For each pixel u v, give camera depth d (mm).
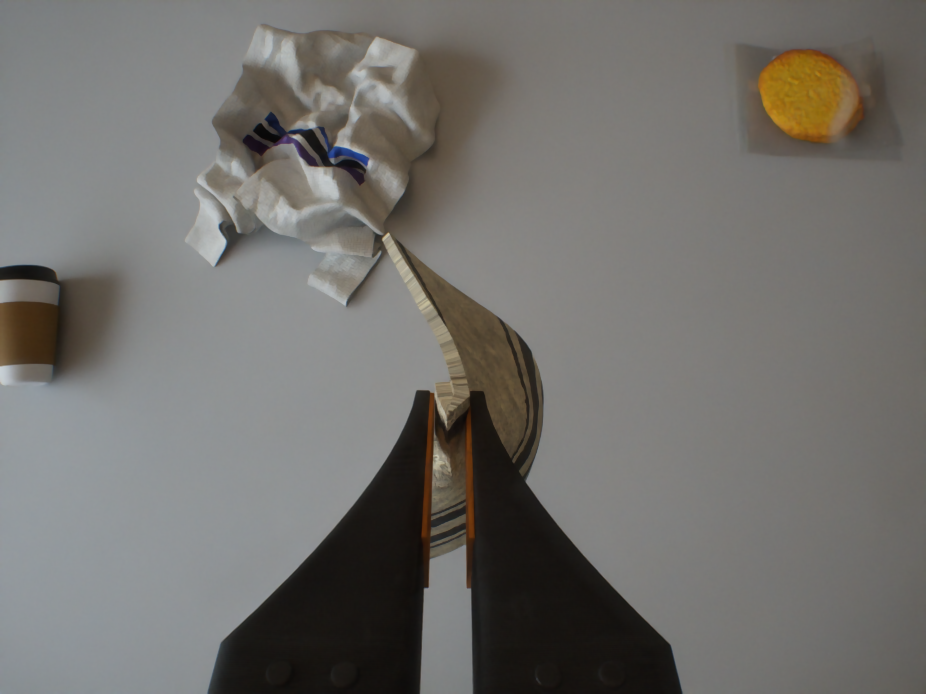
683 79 565
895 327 510
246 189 526
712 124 555
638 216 548
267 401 553
